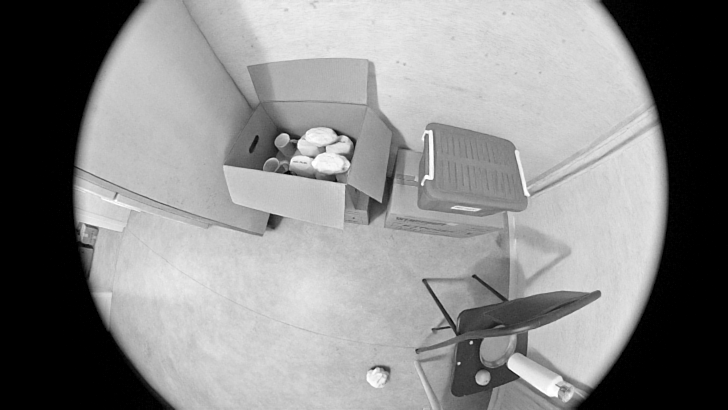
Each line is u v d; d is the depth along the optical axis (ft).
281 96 1.878
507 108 1.636
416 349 2.572
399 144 2.793
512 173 1.678
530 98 1.395
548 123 1.583
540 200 2.580
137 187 0.834
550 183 2.357
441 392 2.158
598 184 1.378
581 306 0.655
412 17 1.038
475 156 1.754
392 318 2.839
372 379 2.191
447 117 2.044
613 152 1.047
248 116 2.249
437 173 1.668
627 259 0.807
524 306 1.013
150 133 0.891
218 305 2.782
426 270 3.165
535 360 1.577
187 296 2.765
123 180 0.694
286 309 2.875
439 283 3.060
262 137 2.213
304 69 1.574
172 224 3.453
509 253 3.194
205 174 1.667
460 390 1.233
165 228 3.397
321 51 1.438
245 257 3.236
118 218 3.022
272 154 2.544
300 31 1.225
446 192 1.602
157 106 0.893
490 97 1.584
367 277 3.141
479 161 1.731
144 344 1.926
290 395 2.126
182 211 1.373
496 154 1.769
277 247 3.340
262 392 2.083
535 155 2.211
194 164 1.482
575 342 1.096
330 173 1.967
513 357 1.262
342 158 1.964
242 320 2.712
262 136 2.208
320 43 1.352
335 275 3.155
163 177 1.106
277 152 2.670
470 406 1.930
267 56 1.469
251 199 1.747
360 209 2.345
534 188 2.778
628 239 0.847
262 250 3.307
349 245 3.371
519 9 0.702
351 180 1.550
